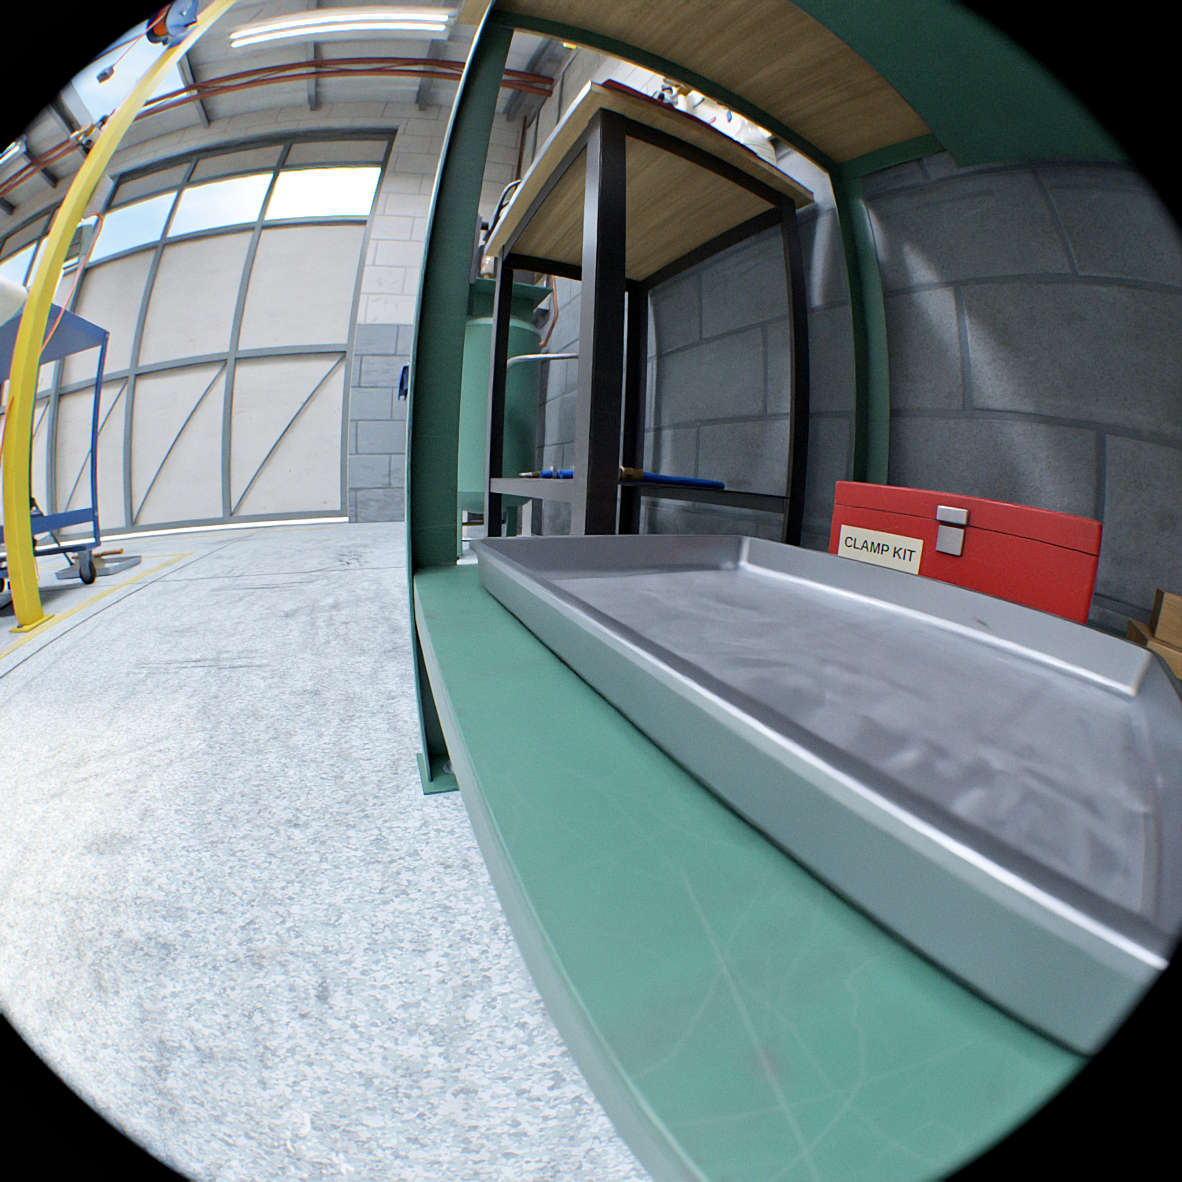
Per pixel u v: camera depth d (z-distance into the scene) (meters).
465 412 1.177
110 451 1.594
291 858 0.219
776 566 0.321
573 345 1.483
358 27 0.567
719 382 0.829
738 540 0.350
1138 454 0.152
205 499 1.983
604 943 0.051
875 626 0.201
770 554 0.327
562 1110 0.086
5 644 0.335
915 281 0.386
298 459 2.178
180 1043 0.056
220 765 0.292
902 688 0.128
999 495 0.355
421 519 0.312
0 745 0.154
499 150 1.929
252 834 0.229
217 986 0.105
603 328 0.439
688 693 0.080
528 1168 0.052
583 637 0.131
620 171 0.385
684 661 0.089
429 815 0.290
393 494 2.357
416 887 0.221
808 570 0.293
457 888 0.225
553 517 1.764
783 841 0.064
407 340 2.153
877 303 0.428
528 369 1.206
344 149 1.614
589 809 0.083
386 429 2.248
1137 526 0.170
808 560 0.293
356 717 0.414
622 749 0.106
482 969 0.168
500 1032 0.130
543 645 0.175
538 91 1.419
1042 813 0.051
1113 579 0.208
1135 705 0.068
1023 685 0.116
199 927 0.137
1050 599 0.171
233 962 0.126
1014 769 0.070
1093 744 0.064
